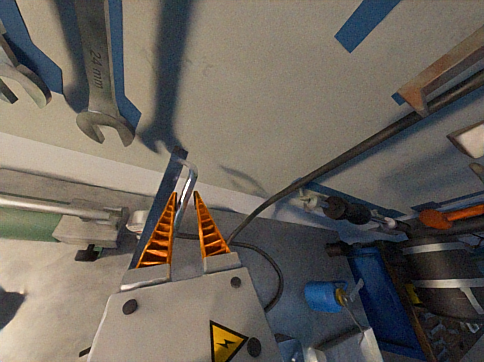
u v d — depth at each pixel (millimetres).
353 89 174
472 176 335
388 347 872
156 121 205
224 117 202
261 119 205
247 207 510
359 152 209
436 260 582
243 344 67
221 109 192
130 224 259
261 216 586
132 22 125
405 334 856
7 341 223
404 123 173
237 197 447
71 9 117
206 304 79
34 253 277
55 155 286
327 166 240
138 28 128
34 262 272
